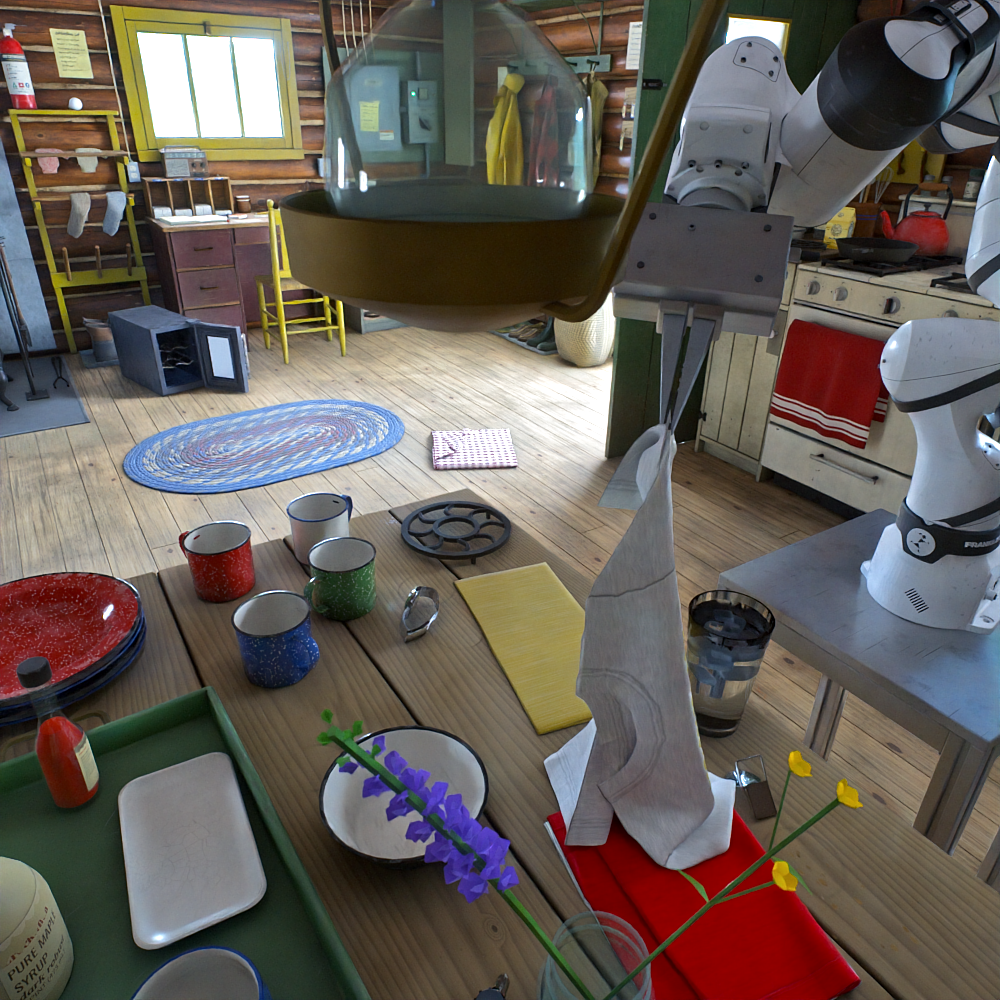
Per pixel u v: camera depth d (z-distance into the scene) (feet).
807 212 2.238
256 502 9.425
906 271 8.408
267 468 10.245
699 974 1.917
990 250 2.877
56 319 14.566
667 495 1.886
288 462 10.449
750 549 8.614
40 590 3.177
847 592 3.464
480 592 3.461
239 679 2.931
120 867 2.179
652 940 2.008
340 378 13.778
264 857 2.216
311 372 14.059
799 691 6.505
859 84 1.882
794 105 2.153
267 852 2.231
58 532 8.685
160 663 3.006
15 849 2.226
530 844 2.295
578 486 9.983
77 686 2.736
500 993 1.786
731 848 2.238
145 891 2.086
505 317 1.034
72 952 1.932
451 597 3.447
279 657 2.812
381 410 12.280
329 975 1.919
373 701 2.835
